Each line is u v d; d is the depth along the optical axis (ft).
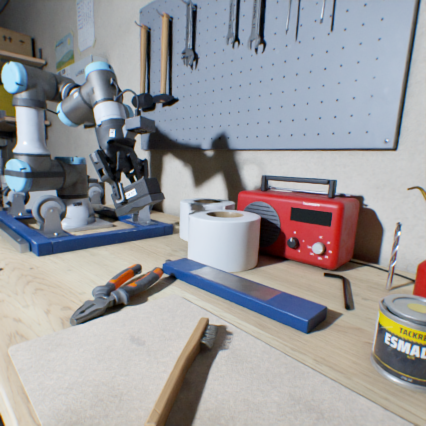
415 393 0.988
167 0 3.646
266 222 2.327
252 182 3.125
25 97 2.523
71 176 2.959
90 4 5.127
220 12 3.091
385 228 2.282
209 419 0.842
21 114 2.566
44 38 6.842
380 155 2.249
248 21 2.864
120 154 2.030
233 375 1.019
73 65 5.226
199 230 2.013
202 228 1.994
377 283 1.913
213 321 1.359
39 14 6.891
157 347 1.157
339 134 2.385
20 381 0.979
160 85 3.933
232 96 3.106
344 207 1.975
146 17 3.978
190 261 2.005
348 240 2.128
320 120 2.481
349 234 2.123
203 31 3.288
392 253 1.785
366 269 2.168
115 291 1.501
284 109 2.702
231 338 1.233
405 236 2.194
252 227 2.016
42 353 1.098
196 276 1.750
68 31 5.889
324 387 0.979
